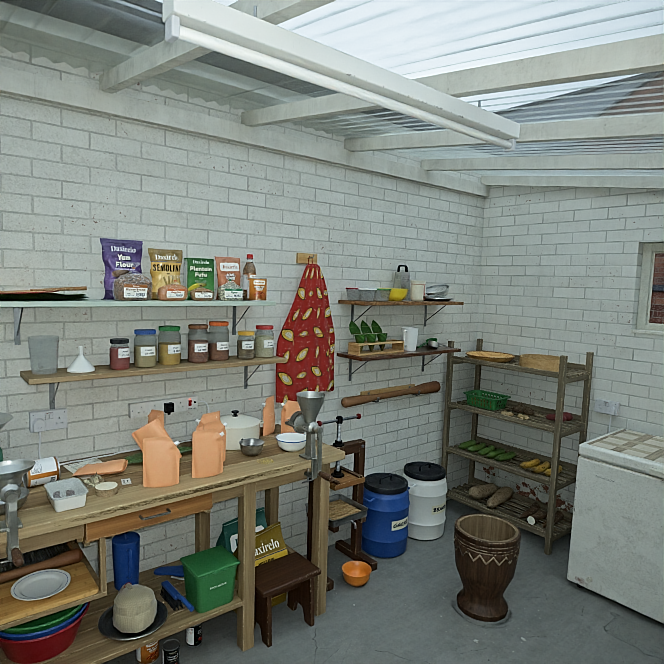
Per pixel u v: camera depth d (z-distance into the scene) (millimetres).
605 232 3344
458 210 3847
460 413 4109
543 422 3442
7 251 2063
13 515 1593
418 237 3597
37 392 2183
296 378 2964
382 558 3207
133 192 2354
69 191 2185
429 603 2760
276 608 2679
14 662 1899
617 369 3320
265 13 1183
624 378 3288
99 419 2356
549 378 3683
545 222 3660
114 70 2043
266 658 2315
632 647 2444
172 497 1977
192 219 2546
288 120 2372
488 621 2612
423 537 3433
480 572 2572
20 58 2024
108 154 2269
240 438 2496
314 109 2182
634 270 3217
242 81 2506
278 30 1139
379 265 3385
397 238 3466
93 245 2268
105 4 2045
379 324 3438
